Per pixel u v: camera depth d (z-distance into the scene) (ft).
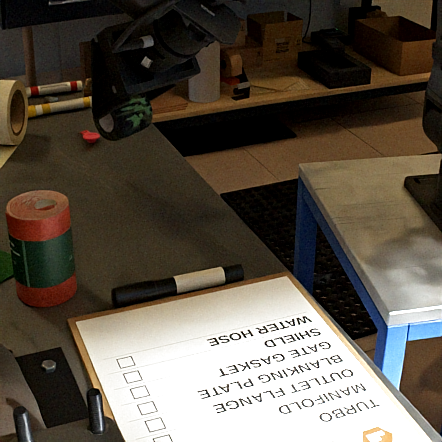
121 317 2.526
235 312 2.553
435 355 7.161
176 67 2.929
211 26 2.557
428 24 14.338
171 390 2.233
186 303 2.594
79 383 2.277
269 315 2.540
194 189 3.311
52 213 2.481
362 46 12.331
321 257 8.518
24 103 3.735
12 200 2.554
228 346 2.404
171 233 3.006
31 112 3.948
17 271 2.563
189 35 2.559
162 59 2.711
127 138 3.753
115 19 12.003
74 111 4.047
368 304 2.853
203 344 2.412
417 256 2.949
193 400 2.198
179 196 3.258
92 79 2.940
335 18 13.516
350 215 3.214
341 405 2.178
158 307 2.574
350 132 11.505
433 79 2.953
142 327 2.483
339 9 13.471
